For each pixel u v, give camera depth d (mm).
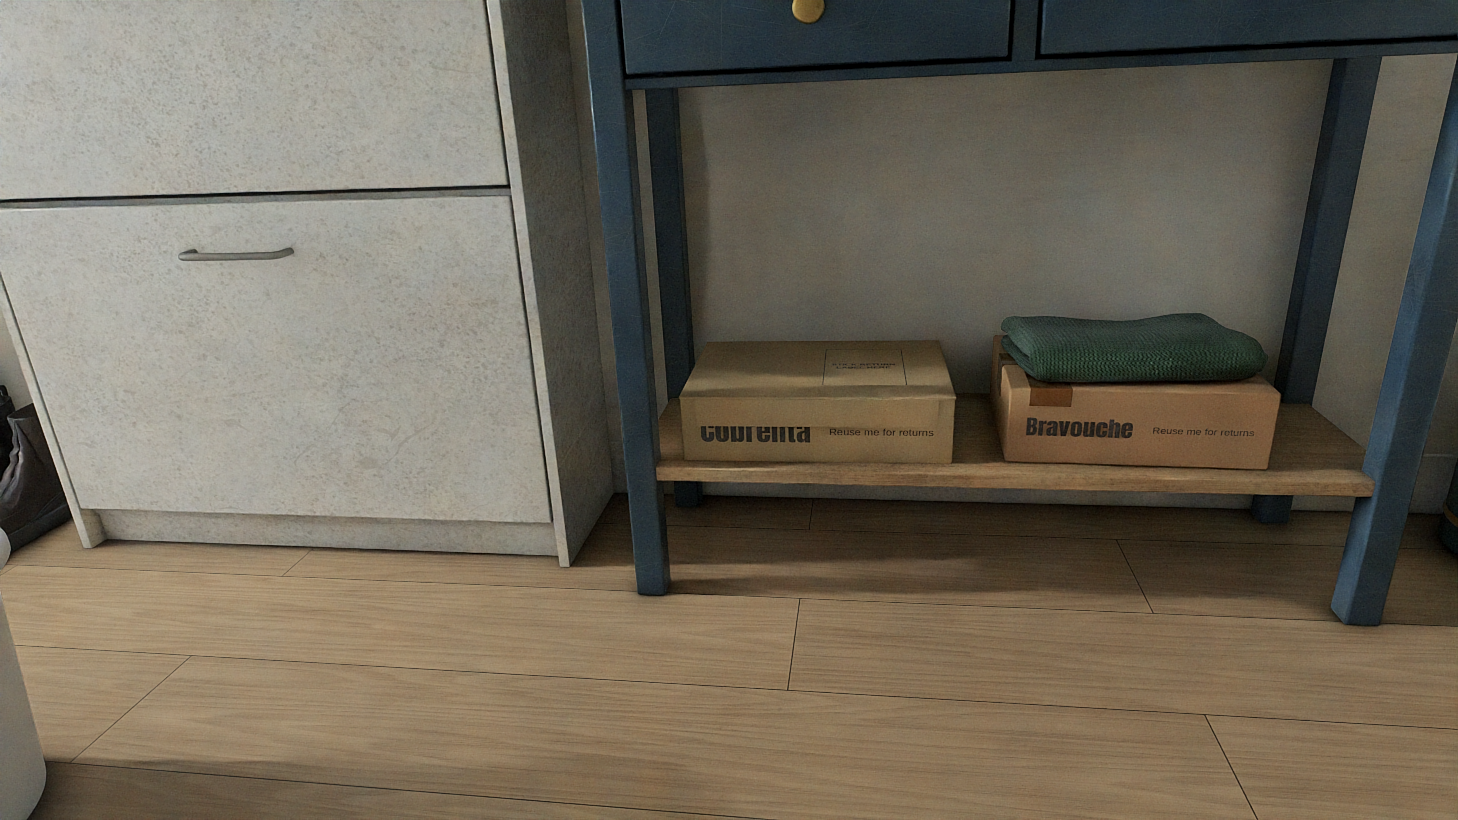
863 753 931
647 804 880
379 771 939
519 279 1158
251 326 1239
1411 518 1329
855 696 1015
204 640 1176
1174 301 1289
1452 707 955
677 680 1055
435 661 1111
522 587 1262
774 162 1300
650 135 1258
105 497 1385
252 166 1154
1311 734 928
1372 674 1010
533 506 1278
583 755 947
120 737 1006
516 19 1087
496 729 991
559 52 1237
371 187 1141
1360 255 1231
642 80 986
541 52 1170
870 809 861
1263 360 1062
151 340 1271
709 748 948
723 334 1406
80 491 1388
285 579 1312
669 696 1029
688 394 1148
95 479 1375
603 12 963
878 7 920
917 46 928
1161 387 1069
